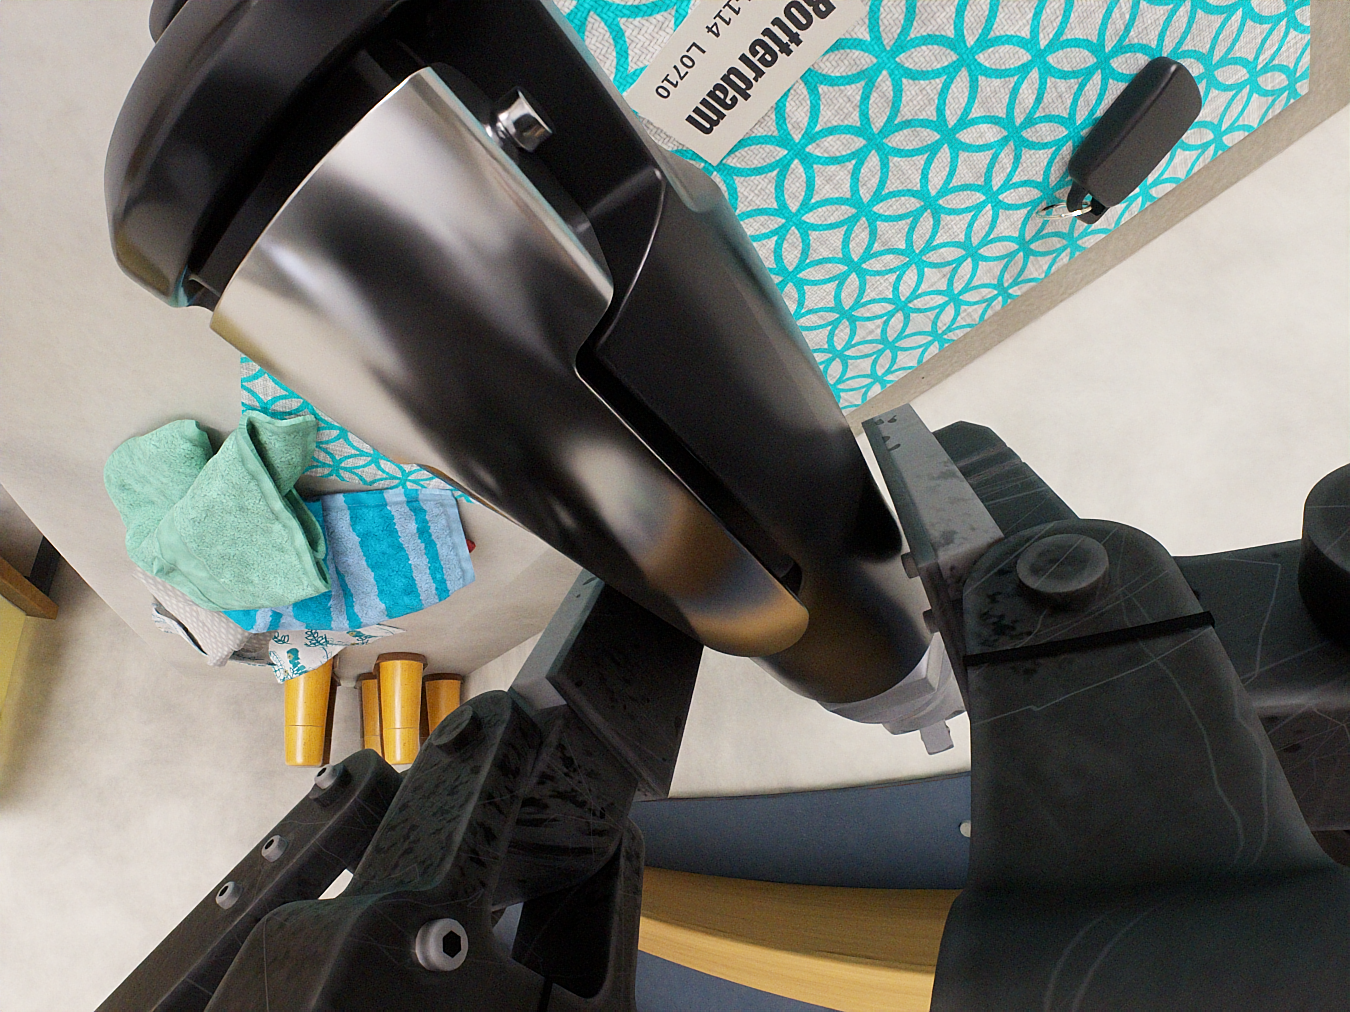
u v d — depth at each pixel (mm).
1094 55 127
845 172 170
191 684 815
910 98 145
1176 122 133
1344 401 139
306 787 868
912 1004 150
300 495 305
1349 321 137
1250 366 172
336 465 281
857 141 159
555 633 56
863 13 118
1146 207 189
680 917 275
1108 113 141
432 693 888
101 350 167
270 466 241
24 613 625
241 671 750
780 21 120
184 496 232
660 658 65
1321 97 125
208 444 227
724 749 403
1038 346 262
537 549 444
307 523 286
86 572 344
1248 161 161
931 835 245
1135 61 127
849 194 179
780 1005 284
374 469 292
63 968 440
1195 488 189
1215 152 157
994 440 50
